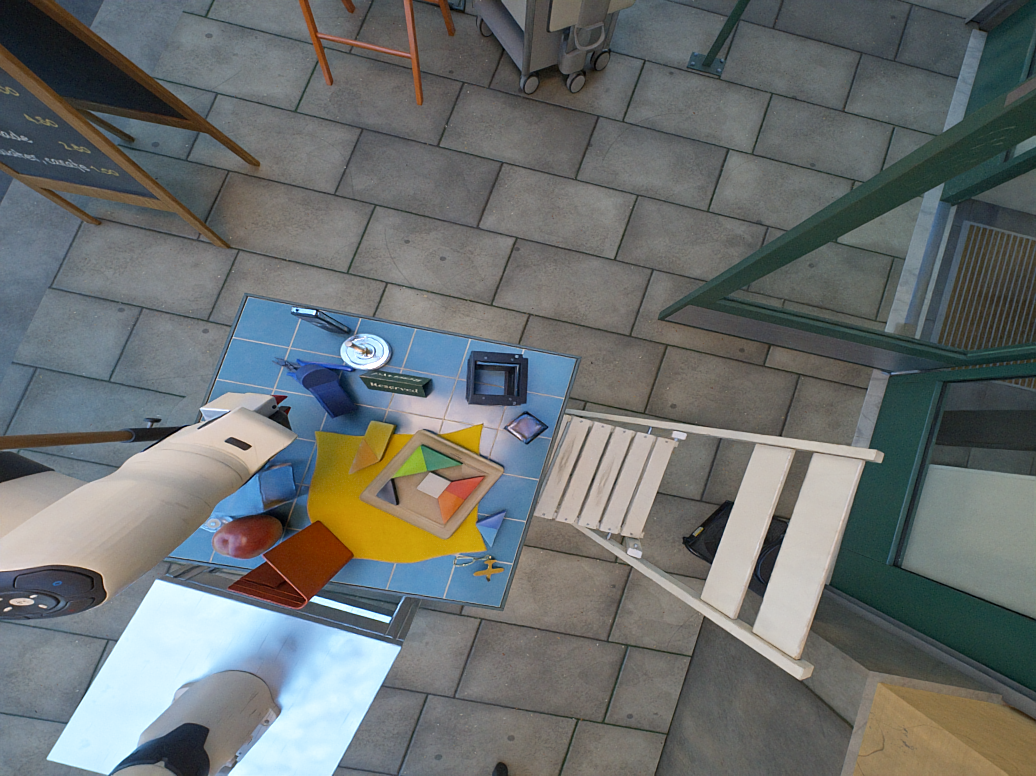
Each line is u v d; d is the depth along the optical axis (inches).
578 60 48.05
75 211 45.31
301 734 22.26
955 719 26.95
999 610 35.07
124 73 34.42
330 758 22.28
